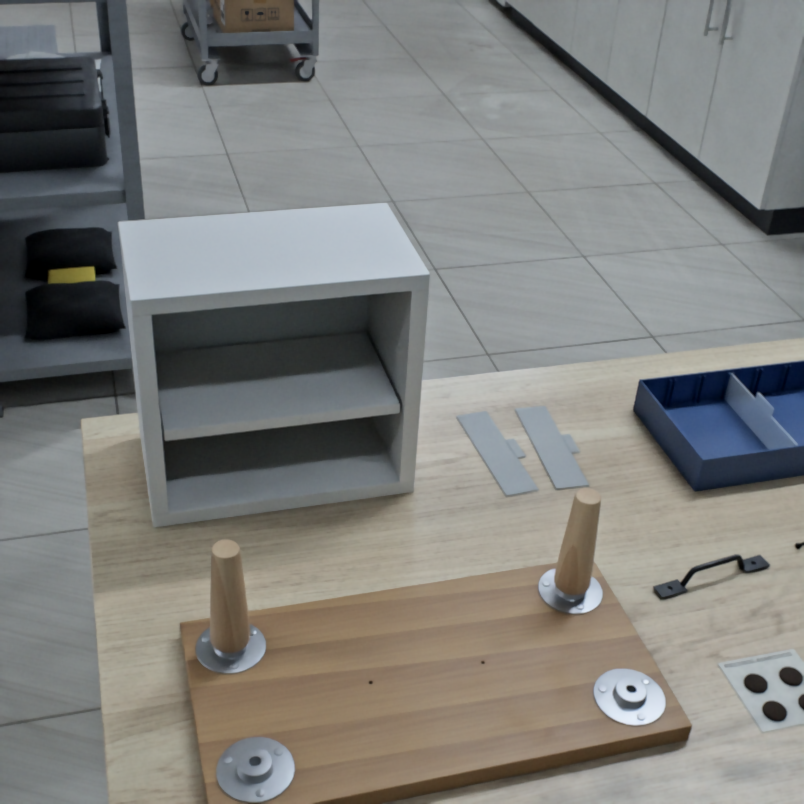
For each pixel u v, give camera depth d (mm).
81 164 2315
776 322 2982
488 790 841
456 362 2740
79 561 2104
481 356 2769
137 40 4676
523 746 854
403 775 827
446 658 924
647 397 1228
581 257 3238
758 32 3250
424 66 4578
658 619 997
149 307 929
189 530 1064
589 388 1299
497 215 3442
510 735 862
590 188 3647
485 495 1129
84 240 2784
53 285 2603
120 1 2035
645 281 3135
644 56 3920
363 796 815
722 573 1051
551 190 3622
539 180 3679
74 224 2987
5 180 2253
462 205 3490
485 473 1158
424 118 4093
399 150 3831
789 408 1281
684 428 1238
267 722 861
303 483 1105
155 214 3331
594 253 3262
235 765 825
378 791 817
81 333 2523
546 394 1284
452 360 2747
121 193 2248
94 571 1012
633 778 856
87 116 2262
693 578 1043
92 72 2423
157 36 4734
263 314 1132
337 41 4798
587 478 1160
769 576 1051
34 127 2246
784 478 1176
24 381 2583
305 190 3523
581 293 3060
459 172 3701
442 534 1077
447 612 967
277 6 4171
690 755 877
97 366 2459
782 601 1024
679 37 3678
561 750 853
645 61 3917
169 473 1107
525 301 3008
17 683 1858
